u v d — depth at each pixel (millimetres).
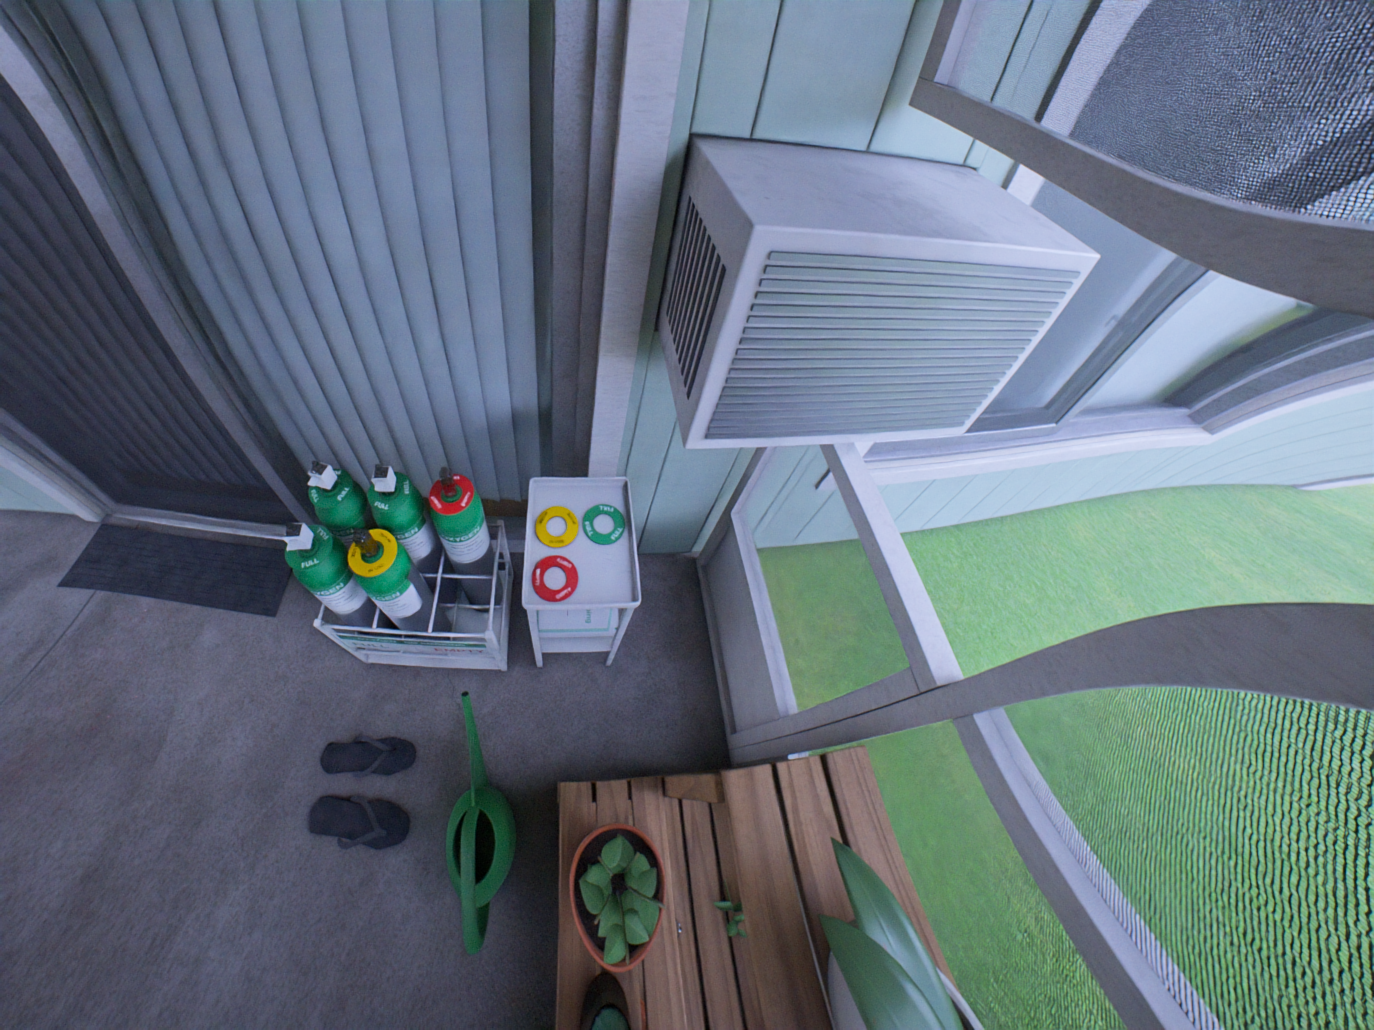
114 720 926
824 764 487
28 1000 707
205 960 710
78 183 609
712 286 516
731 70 550
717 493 1218
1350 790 222
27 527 1258
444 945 722
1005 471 1312
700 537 1397
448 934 731
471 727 918
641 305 768
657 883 532
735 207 450
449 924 740
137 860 780
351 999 684
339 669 1115
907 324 488
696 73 553
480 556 1019
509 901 769
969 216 480
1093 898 302
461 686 1124
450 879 788
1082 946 303
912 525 1502
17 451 1067
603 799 682
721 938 682
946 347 523
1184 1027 279
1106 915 298
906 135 606
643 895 481
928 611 511
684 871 751
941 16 477
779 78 557
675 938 542
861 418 598
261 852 791
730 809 447
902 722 480
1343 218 212
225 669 1055
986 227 460
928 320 487
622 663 1204
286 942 718
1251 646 225
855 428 618
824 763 488
